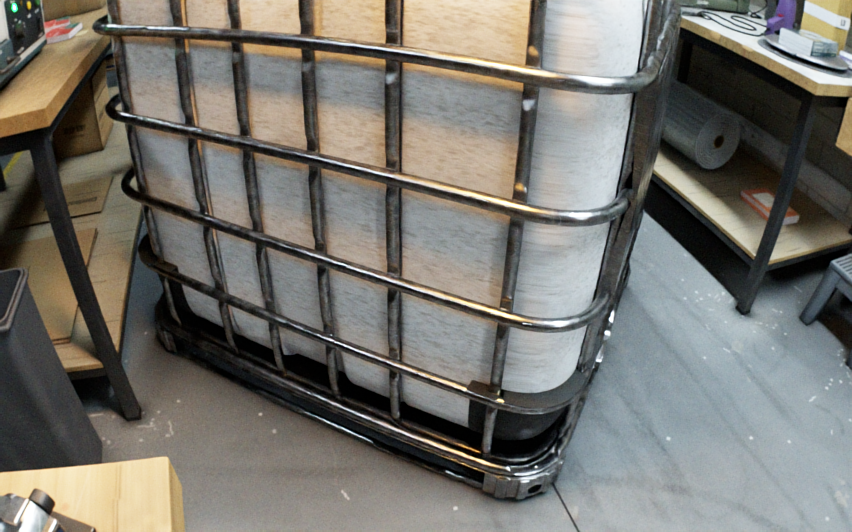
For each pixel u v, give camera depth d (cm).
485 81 84.7
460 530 123.7
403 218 104.4
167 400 150.3
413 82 89.9
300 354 146.8
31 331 103.1
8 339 92.9
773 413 149.5
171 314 155.0
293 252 116.3
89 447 123.9
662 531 121.4
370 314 120.7
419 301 112.8
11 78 111.5
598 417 151.4
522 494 127.1
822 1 172.6
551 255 96.4
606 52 77.7
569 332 107.7
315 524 123.3
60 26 151.5
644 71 80.8
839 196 205.9
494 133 88.4
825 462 132.9
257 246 123.6
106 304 148.3
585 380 117.4
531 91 80.9
